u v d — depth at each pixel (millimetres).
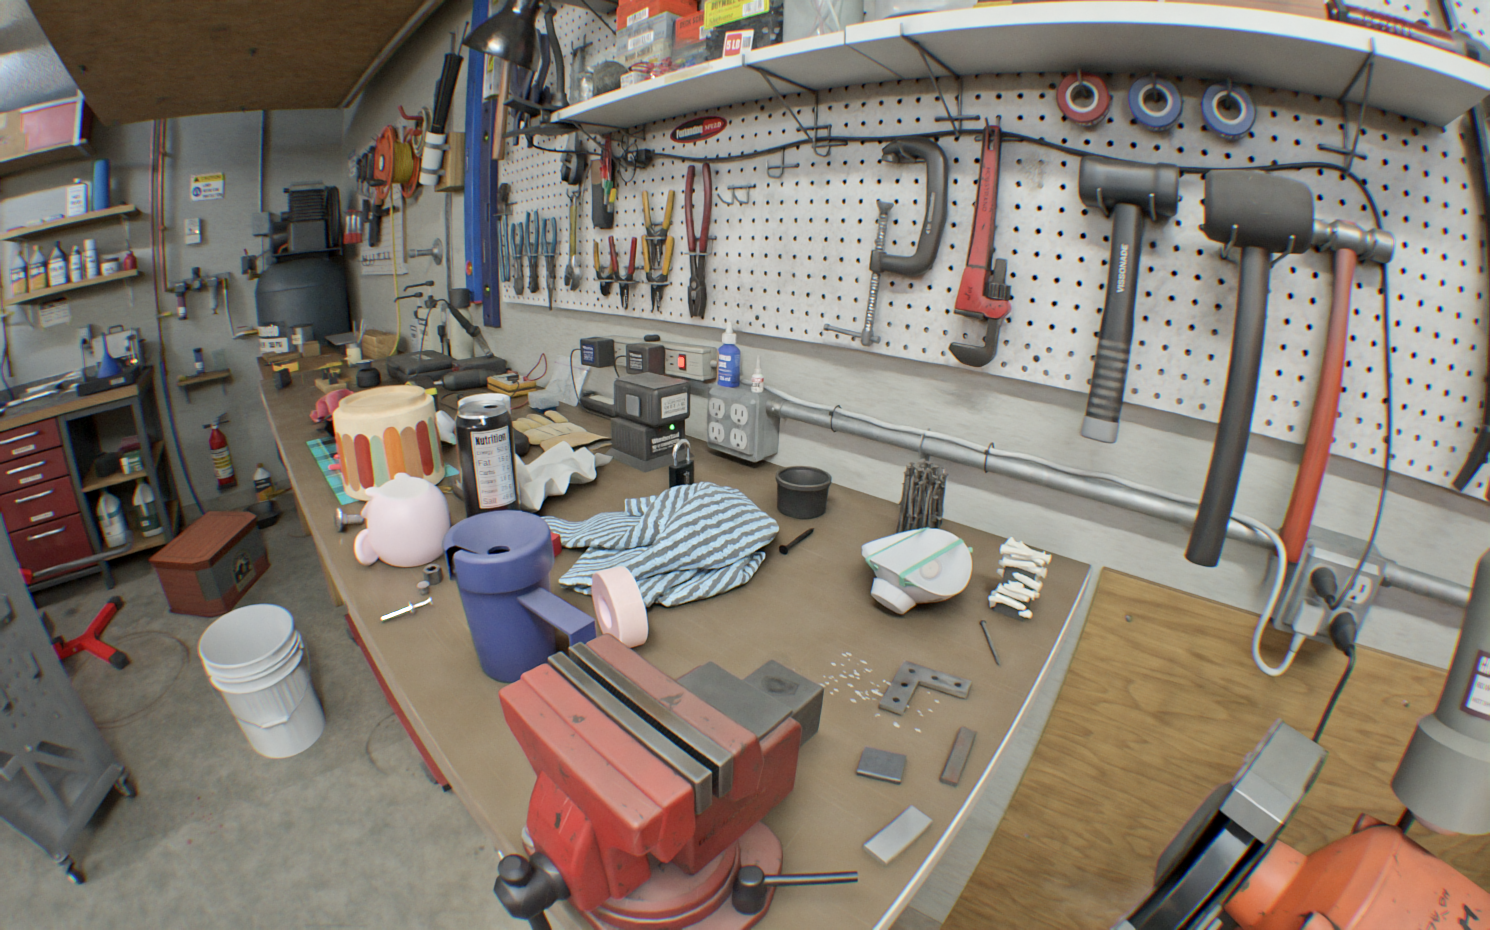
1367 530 367
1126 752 582
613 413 1123
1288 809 155
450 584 546
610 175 951
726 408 878
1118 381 486
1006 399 648
